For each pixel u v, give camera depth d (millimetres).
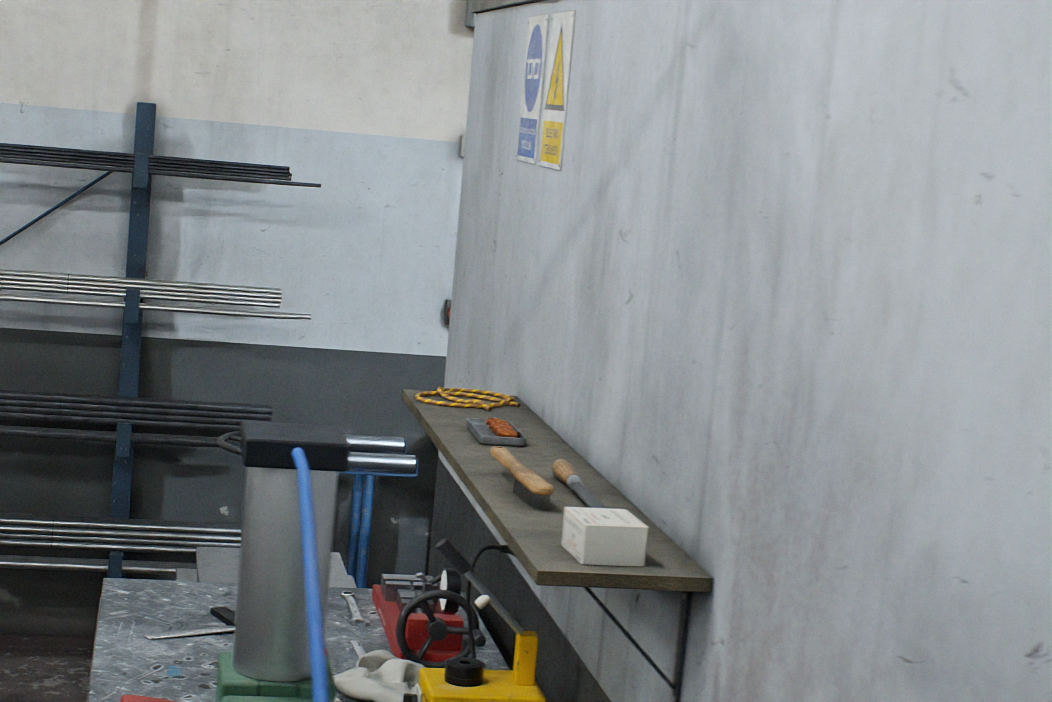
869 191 1910
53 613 6276
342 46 6196
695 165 2540
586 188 3181
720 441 2349
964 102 1697
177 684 3146
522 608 3476
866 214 1914
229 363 6269
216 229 6202
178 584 3763
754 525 2198
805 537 2028
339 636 3506
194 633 3424
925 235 1764
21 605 6253
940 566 1683
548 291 3432
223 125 6161
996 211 1618
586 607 2986
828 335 1999
